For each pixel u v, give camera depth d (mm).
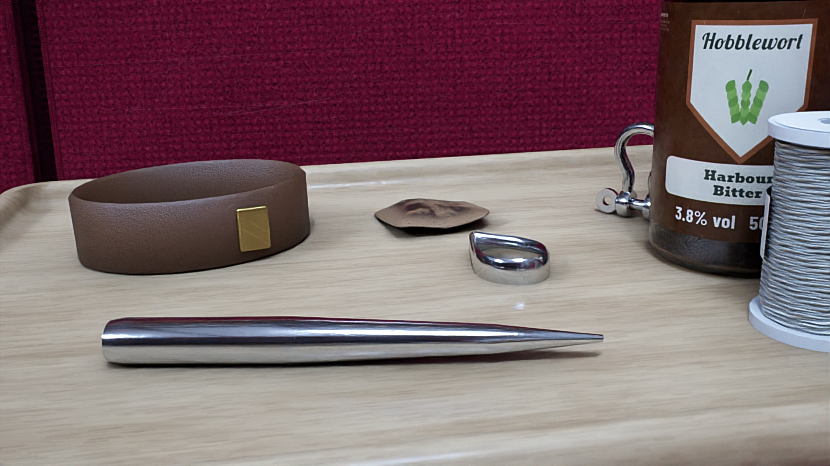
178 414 230
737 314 284
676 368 247
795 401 199
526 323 283
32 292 327
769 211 266
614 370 247
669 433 190
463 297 308
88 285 333
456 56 653
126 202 394
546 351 261
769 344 261
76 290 328
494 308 296
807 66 287
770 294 267
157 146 666
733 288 308
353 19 643
